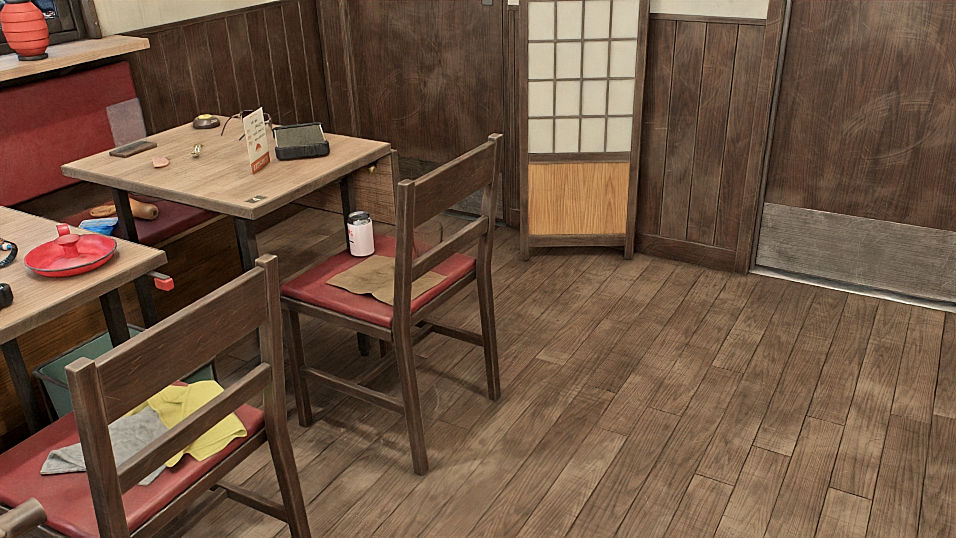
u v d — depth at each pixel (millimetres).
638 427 2226
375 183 2385
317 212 3689
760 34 2656
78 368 1103
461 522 1924
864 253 2835
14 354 2048
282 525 1933
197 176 2083
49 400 2264
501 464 2105
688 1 2728
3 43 2446
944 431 2177
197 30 3004
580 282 3001
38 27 2322
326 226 3541
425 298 2013
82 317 2301
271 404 1543
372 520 1938
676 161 2979
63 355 2174
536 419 2270
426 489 2029
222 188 1999
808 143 2779
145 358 1205
